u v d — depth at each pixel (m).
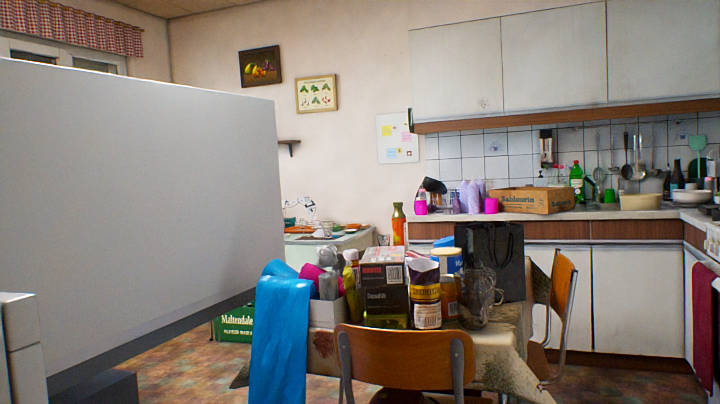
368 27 3.713
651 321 2.719
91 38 3.549
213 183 1.551
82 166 1.139
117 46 3.773
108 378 1.772
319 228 3.737
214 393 2.841
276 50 3.965
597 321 2.813
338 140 3.878
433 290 1.317
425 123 3.333
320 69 3.876
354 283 1.468
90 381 1.755
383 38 3.681
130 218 1.259
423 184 3.338
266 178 1.818
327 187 3.947
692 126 3.065
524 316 1.637
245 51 4.062
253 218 1.739
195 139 1.482
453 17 3.185
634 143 3.142
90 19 3.542
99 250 1.175
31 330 0.441
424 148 3.651
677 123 3.087
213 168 1.552
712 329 1.883
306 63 3.912
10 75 0.998
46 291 1.055
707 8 2.718
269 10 3.980
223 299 1.591
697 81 2.765
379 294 1.369
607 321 2.795
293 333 1.433
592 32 2.921
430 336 1.239
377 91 3.734
